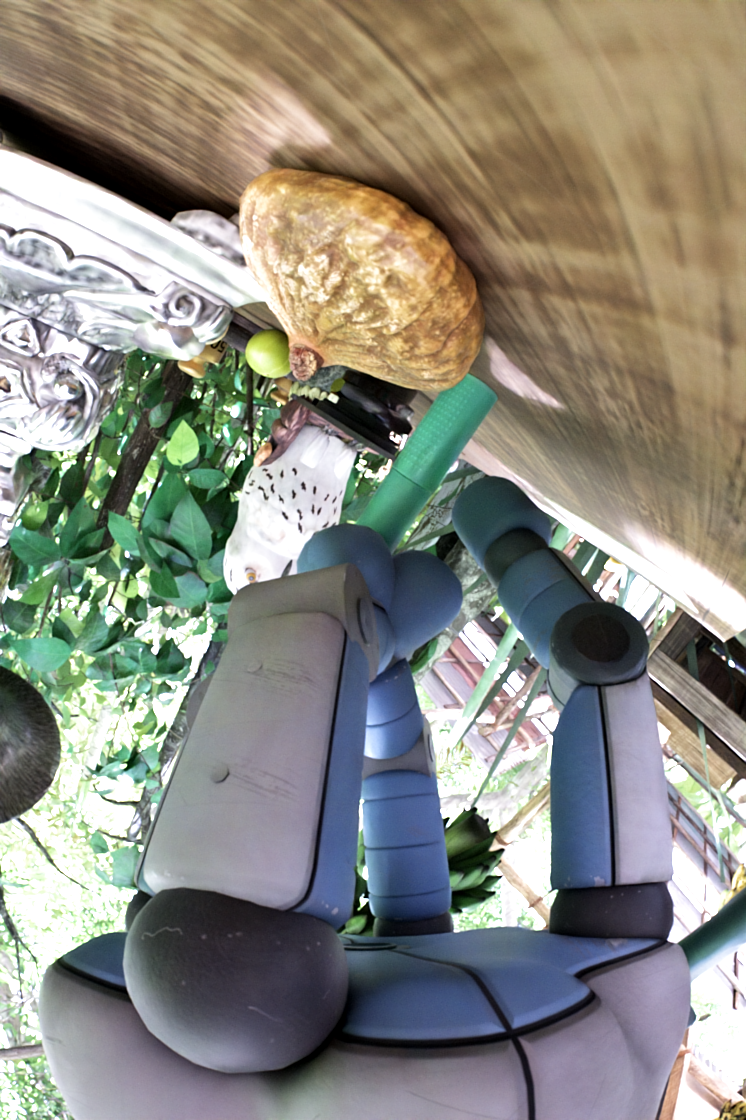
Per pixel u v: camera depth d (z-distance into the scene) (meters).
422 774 0.112
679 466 0.070
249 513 0.272
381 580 0.103
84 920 3.730
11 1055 0.260
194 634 1.550
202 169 0.057
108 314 0.083
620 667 0.079
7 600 1.046
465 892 0.551
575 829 0.063
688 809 4.604
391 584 0.106
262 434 1.323
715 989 1.679
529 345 0.068
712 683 1.213
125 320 0.085
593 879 0.056
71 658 3.022
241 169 0.053
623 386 0.059
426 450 0.116
